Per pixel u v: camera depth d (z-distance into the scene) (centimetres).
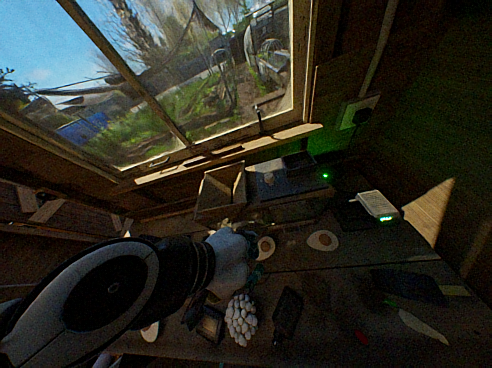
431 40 27.6
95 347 7.2
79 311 7.0
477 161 27.1
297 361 30.2
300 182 30.4
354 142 48.2
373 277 33.8
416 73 32.4
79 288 7.3
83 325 6.9
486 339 24.7
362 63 29.2
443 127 30.7
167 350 39.0
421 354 25.8
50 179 61.4
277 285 40.1
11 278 106.6
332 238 40.7
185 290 12.0
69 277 7.3
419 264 33.3
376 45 26.9
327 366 28.5
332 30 25.5
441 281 30.5
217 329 36.4
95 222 151.3
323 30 25.4
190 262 13.3
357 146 54.6
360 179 52.5
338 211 44.2
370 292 33.0
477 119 25.7
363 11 26.4
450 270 31.1
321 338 31.1
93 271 7.8
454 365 24.2
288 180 32.0
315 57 28.6
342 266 37.9
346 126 39.2
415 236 36.7
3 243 107.0
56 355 6.2
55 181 62.8
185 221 70.0
